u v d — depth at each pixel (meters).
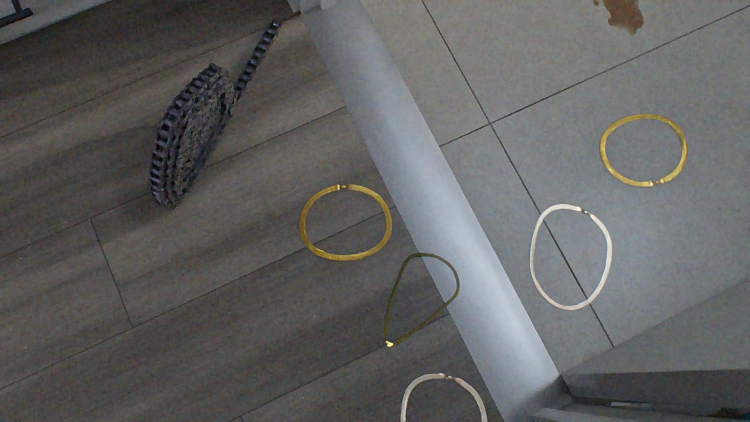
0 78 1.132
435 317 1.049
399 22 1.172
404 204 1.090
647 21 1.182
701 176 1.114
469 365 1.032
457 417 1.014
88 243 1.067
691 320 0.919
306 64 1.149
